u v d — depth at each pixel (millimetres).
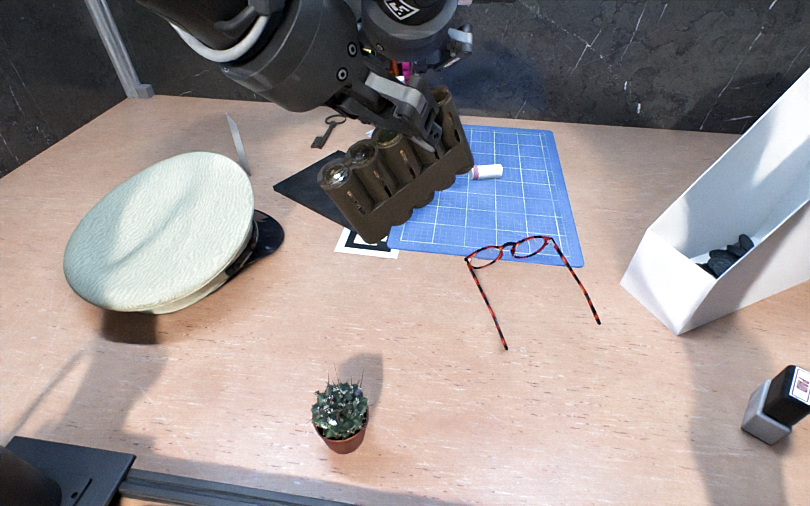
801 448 433
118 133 929
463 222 700
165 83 1061
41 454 398
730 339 533
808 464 422
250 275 610
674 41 843
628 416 457
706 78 880
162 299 487
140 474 391
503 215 715
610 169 833
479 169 778
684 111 931
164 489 382
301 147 889
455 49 402
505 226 693
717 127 944
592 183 795
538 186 781
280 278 606
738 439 440
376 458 423
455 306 570
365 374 493
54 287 590
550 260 633
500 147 888
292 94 245
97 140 905
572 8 830
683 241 593
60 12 874
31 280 600
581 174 818
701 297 491
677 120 946
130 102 1051
